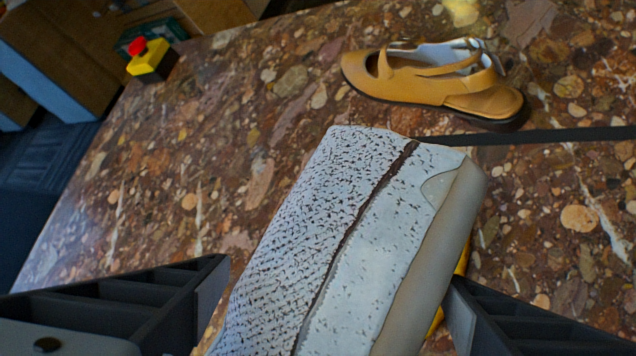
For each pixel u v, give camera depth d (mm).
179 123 811
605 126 427
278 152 639
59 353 71
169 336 92
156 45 911
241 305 135
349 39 698
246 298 135
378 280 121
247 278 140
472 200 129
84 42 2780
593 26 494
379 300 118
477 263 423
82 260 740
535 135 461
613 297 349
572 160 428
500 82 518
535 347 89
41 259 811
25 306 92
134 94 970
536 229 411
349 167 142
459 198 128
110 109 3038
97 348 74
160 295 105
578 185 412
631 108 423
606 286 356
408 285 120
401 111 569
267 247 143
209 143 732
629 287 347
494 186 455
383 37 662
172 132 806
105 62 2901
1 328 75
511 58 528
